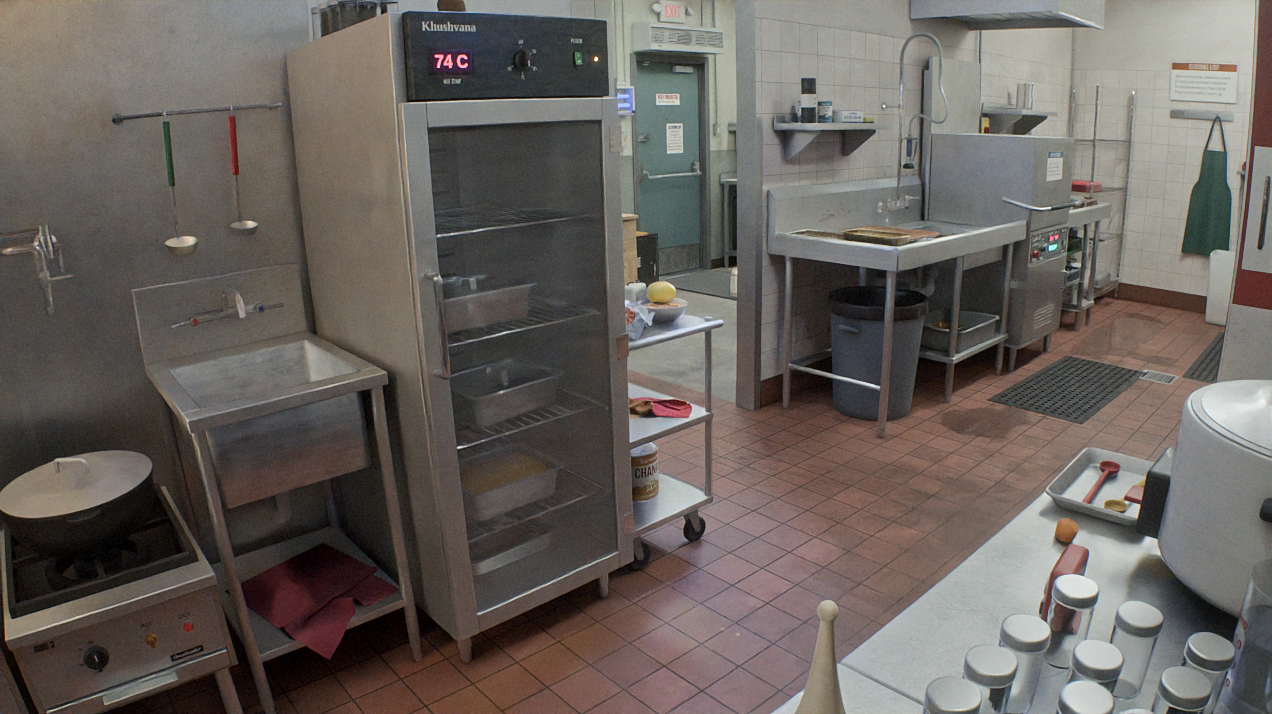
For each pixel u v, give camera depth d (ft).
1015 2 13.071
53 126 6.075
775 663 7.260
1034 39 18.763
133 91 6.477
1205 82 18.032
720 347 17.627
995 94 17.724
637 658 7.424
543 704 6.813
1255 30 8.421
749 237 13.001
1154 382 14.318
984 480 10.746
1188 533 2.911
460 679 7.151
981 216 15.017
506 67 6.091
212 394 7.136
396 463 7.093
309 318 8.096
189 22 6.661
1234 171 18.027
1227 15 17.158
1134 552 3.392
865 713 2.567
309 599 7.141
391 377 6.737
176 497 7.479
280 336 7.834
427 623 8.021
